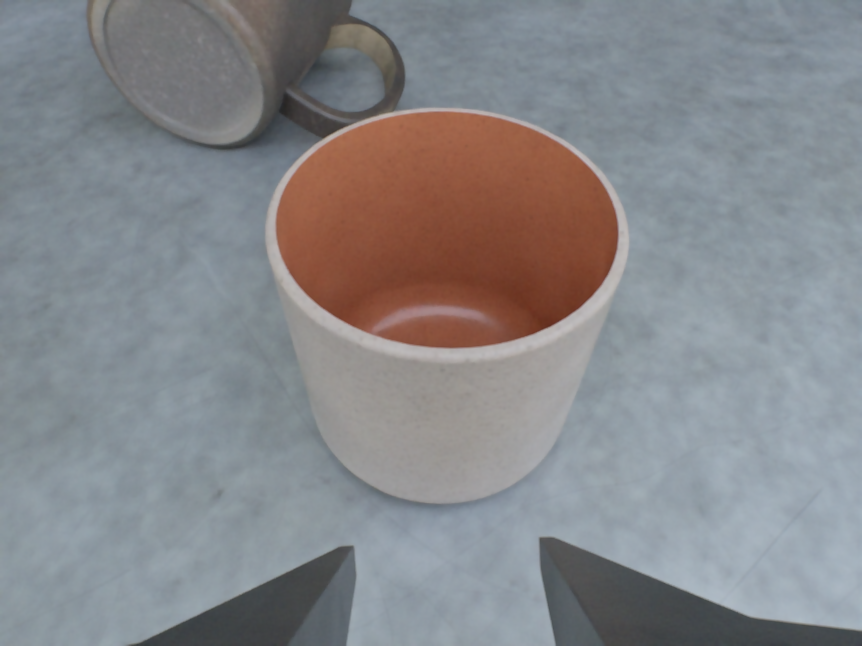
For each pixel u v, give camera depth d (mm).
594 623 65
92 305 219
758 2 374
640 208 256
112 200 253
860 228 251
